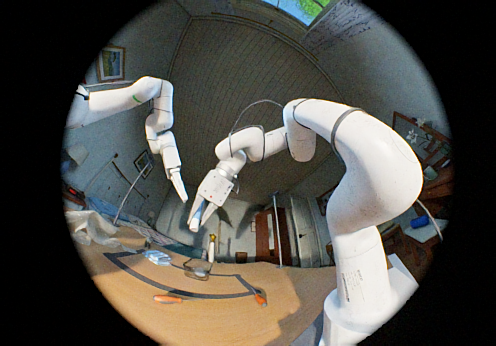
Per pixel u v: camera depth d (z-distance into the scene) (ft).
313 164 7.256
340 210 0.211
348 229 0.173
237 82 2.927
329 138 0.205
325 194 5.781
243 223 10.039
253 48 1.393
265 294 0.327
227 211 10.072
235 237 8.314
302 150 0.650
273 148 0.894
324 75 1.999
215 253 5.599
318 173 7.131
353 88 1.207
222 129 4.904
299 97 3.455
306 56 1.371
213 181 0.786
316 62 1.461
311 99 0.311
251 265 1.480
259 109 4.141
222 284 0.464
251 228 9.987
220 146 0.810
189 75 1.907
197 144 5.481
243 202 12.135
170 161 0.652
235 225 9.362
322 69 1.697
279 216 8.526
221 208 9.913
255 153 0.886
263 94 3.502
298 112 0.338
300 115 0.327
